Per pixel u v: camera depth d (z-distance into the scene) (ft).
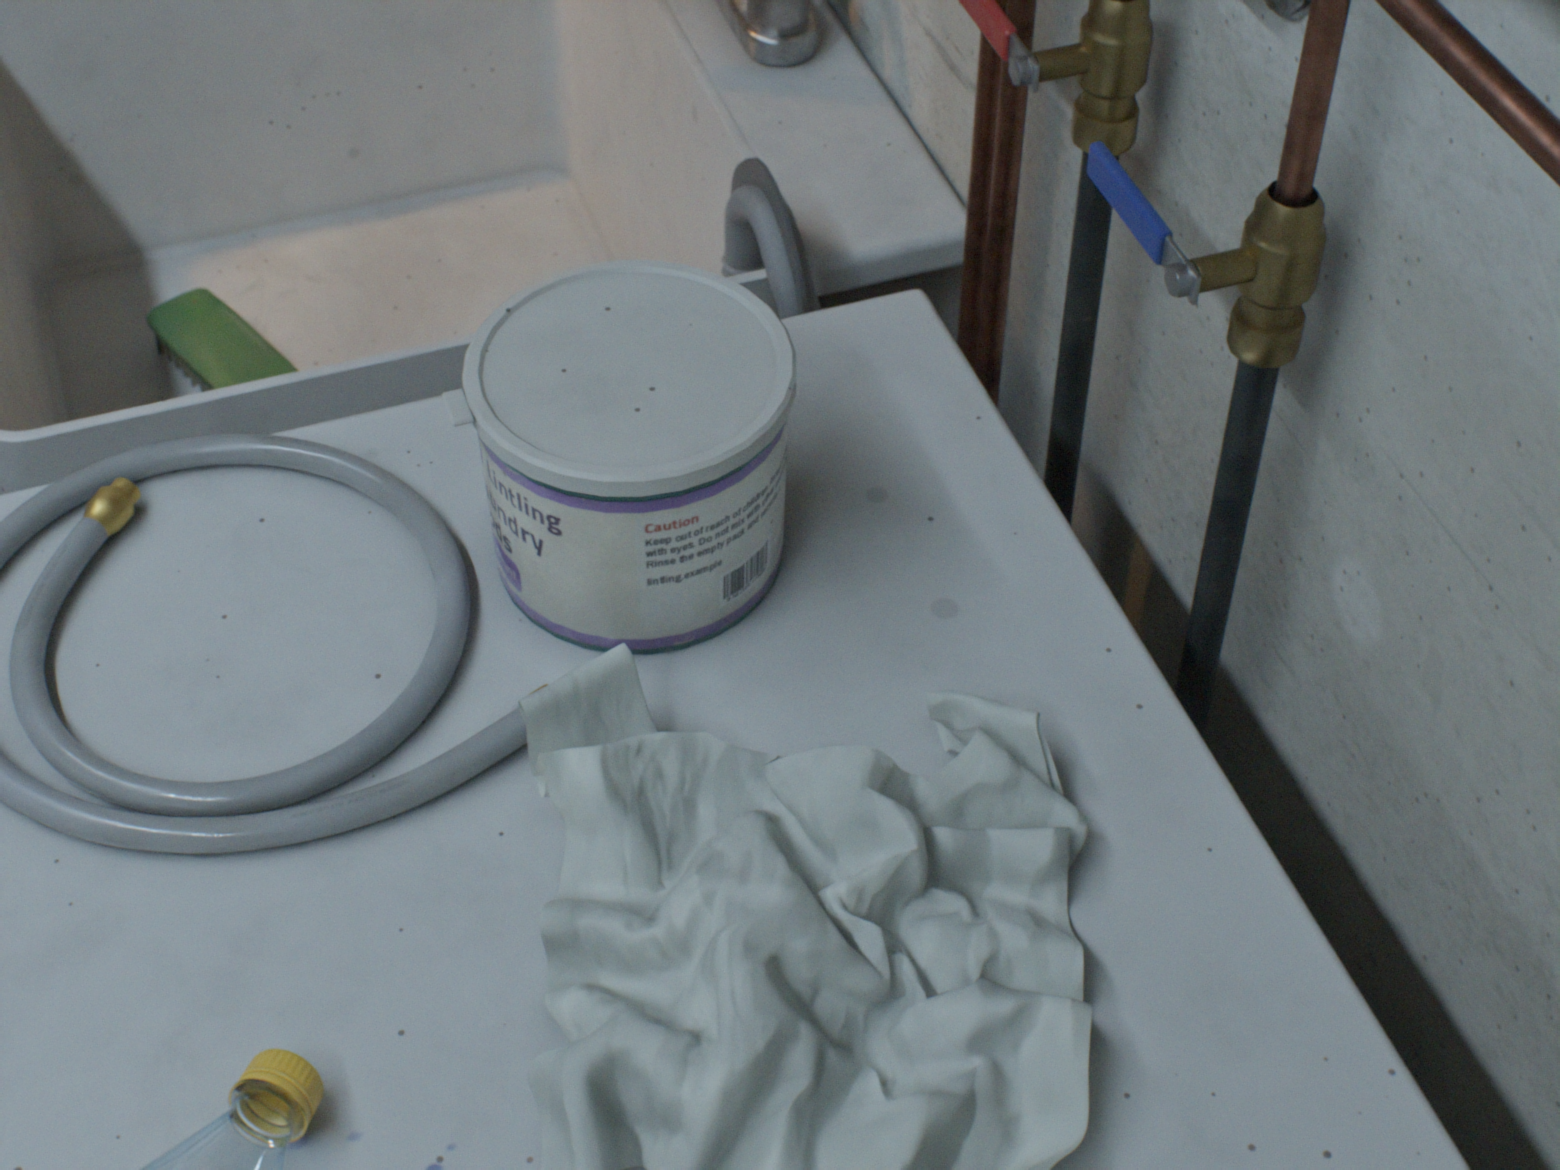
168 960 3.103
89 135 6.030
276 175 6.281
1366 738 3.627
